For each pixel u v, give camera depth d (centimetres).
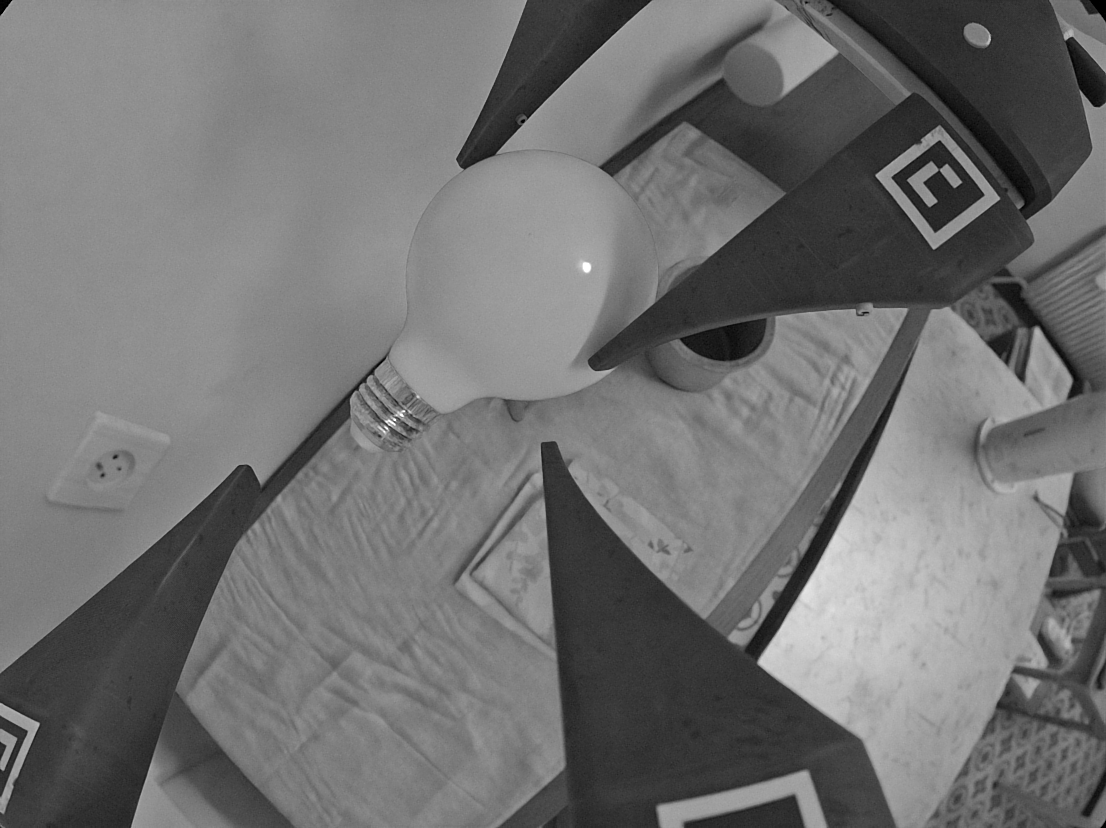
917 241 6.8
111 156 13.8
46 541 22.0
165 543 8.0
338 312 37.4
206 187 19.6
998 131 5.2
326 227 29.4
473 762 38.3
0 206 10.1
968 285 6.5
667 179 53.6
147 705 5.7
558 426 46.1
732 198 51.2
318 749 37.9
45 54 7.9
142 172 15.8
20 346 14.6
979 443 52.6
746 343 43.2
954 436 53.7
